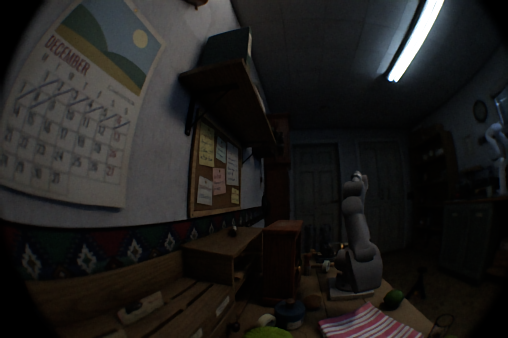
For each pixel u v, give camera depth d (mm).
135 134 275
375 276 274
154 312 168
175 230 379
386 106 1903
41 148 76
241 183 949
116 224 211
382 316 219
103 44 152
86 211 154
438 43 645
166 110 368
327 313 322
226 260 343
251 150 1202
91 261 137
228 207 720
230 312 274
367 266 299
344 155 2649
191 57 454
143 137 297
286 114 1682
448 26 411
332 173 2724
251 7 809
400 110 1931
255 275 613
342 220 2428
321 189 2722
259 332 209
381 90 1584
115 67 195
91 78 150
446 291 536
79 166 145
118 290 153
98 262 150
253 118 673
